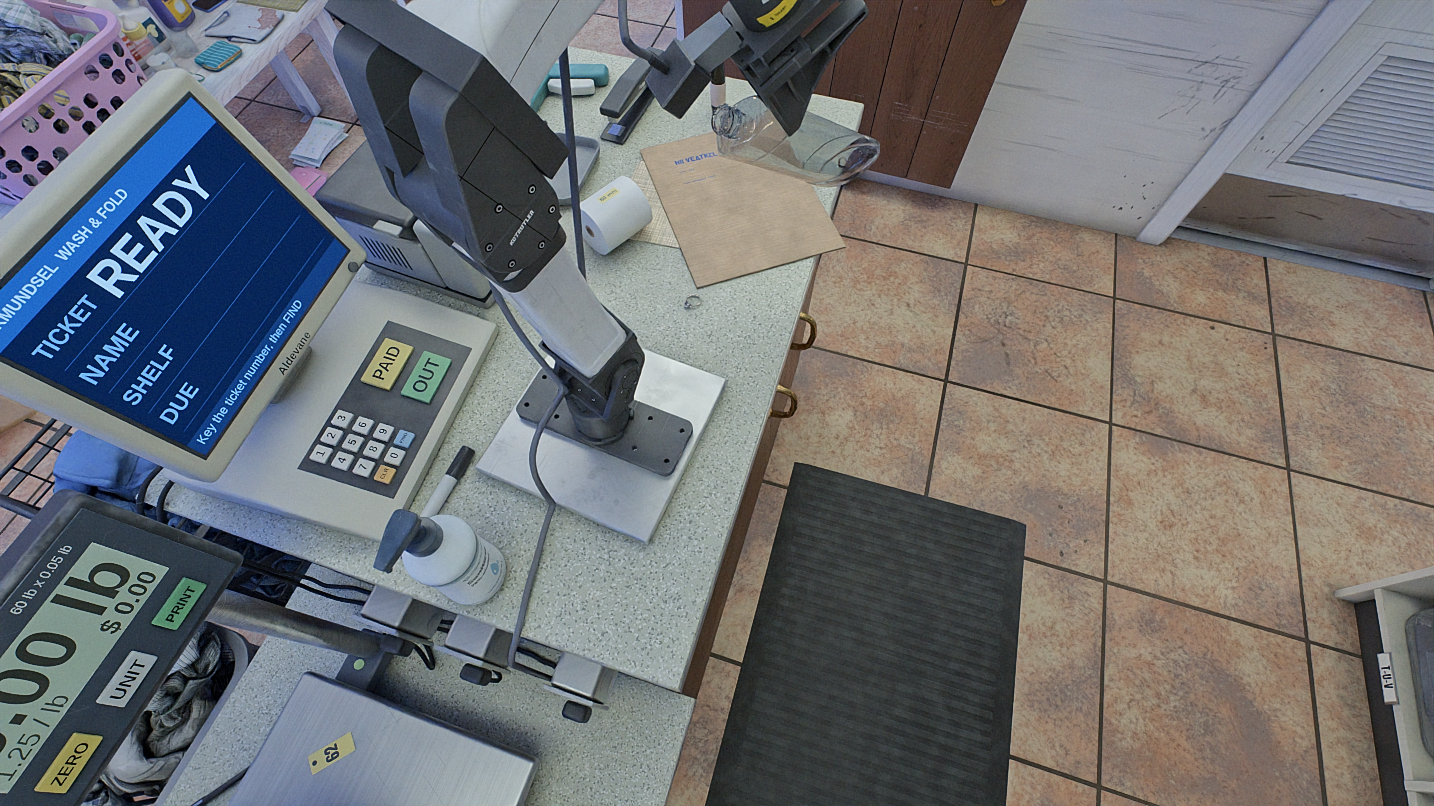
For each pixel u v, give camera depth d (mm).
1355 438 1714
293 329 664
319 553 685
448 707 920
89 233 501
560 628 646
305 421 708
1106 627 1493
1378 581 1422
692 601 657
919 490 1657
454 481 713
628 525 681
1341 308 1915
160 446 562
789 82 514
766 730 1389
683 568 673
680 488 715
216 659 983
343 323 770
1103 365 1830
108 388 522
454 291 819
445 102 303
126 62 1602
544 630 645
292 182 649
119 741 517
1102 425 1740
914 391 1796
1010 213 2110
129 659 516
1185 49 1563
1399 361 1827
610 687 810
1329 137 1706
